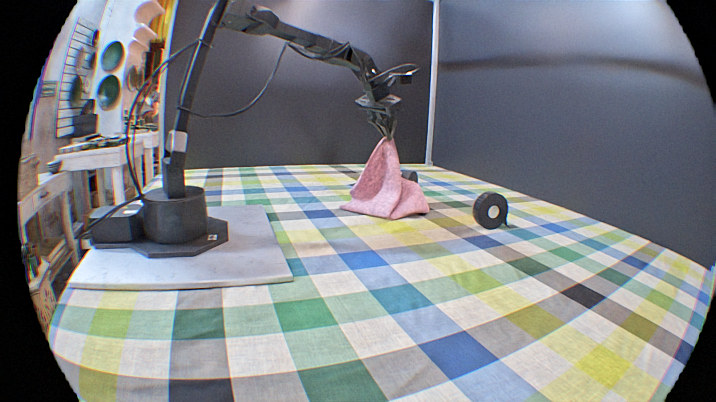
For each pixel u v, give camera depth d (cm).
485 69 126.0
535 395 24.4
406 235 67.3
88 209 199.3
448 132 153.5
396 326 37.0
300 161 143.8
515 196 109.4
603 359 27.3
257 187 100.3
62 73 163.2
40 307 51.6
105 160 159.8
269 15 51.6
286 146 139.6
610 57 72.0
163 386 21.8
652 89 60.0
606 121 78.5
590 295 42.4
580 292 43.7
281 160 140.3
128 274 37.8
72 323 23.7
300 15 126.4
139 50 301.4
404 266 53.2
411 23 147.5
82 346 21.1
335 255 55.9
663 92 56.2
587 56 80.3
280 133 137.2
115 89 264.2
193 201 50.7
